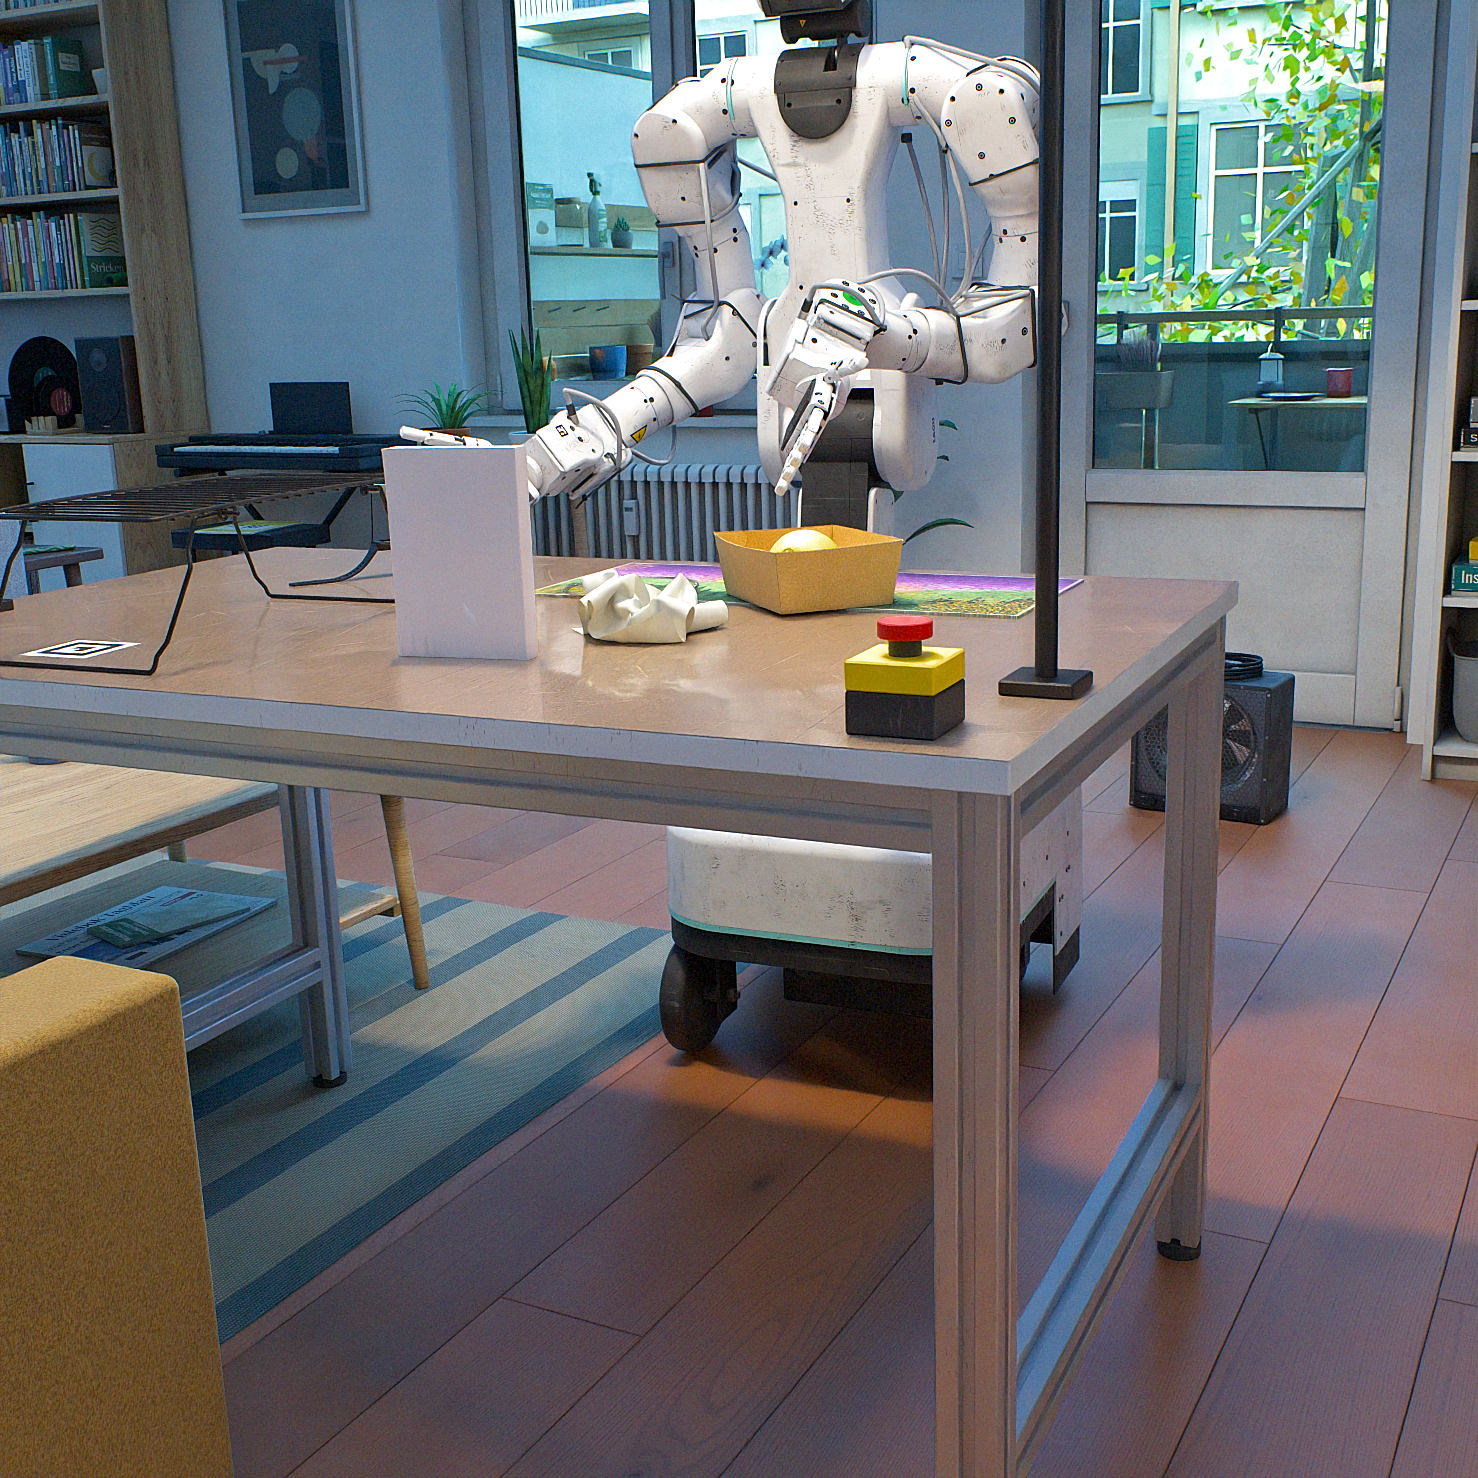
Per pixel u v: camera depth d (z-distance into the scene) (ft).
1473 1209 7.024
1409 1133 7.675
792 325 6.975
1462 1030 8.726
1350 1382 5.933
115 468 18.378
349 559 7.534
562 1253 6.906
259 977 7.872
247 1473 5.639
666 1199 7.302
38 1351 4.175
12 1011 4.254
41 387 18.958
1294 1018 8.933
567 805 4.446
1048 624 4.499
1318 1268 6.633
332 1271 6.827
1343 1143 7.603
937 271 7.898
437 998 9.505
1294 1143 7.617
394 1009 9.371
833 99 7.405
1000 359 7.449
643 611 5.352
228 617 6.121
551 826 12.714
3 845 7.560
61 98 18.399
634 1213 7.197
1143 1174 5.852
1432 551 13.892
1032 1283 6.592
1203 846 6.302
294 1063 8.727
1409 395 14.026
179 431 19.096
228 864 12.034
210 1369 4.711
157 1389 4.539
